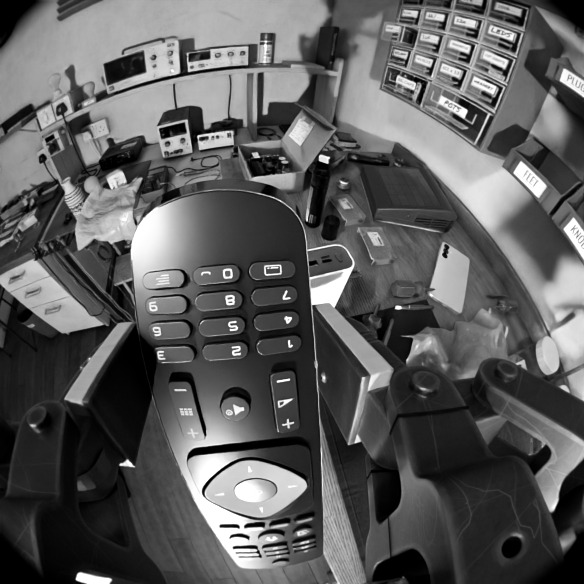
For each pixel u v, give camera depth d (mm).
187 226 57
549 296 307
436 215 439
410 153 613
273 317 61
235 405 60
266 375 63
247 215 60
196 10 457
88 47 367
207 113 951
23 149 542
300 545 70
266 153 560
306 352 66
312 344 67
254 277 60
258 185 65
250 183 65
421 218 490
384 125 683
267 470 63
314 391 67
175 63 533
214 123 1013
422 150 571
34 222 626
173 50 483
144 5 327
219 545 626
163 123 727
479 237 463
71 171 751
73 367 994
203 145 862
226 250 59
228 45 670
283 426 63
